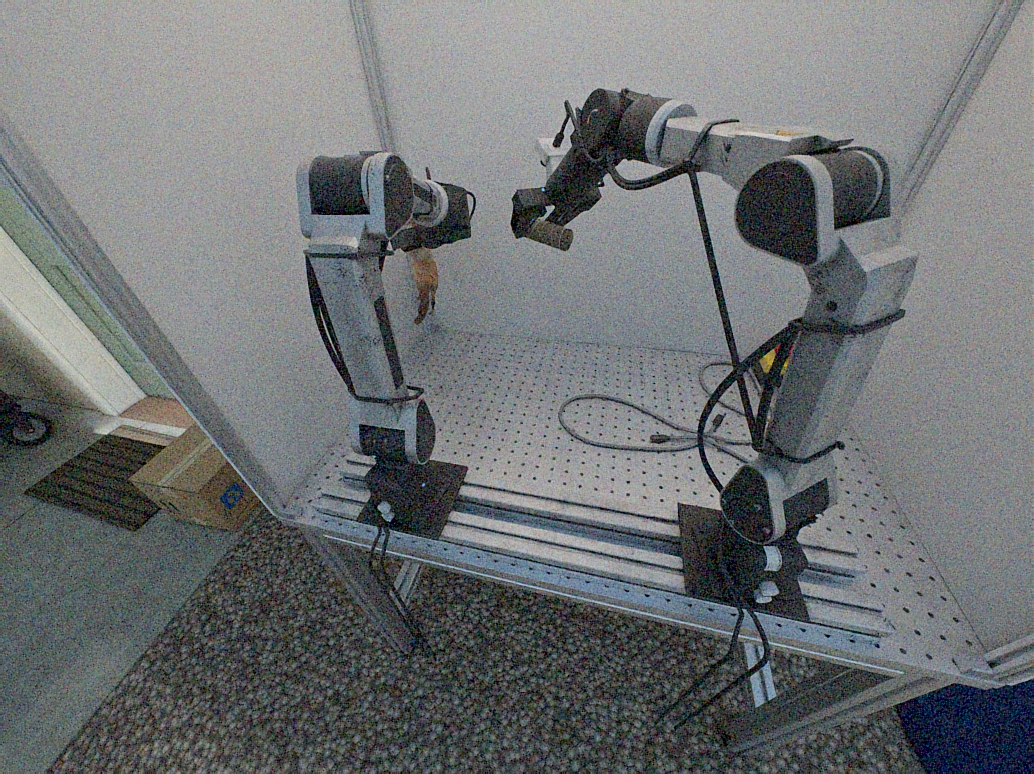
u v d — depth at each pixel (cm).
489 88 65.9
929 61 50.9
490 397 79.9
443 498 55.4
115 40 34.1
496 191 76.7
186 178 41.6
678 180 67.6
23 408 209.2
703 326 83.7
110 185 35.3
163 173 39.4
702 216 33.2
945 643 41.7
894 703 49.7
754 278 74.7
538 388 81.3
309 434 65.2
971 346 47.0
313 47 55.8
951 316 50.3
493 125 69.4
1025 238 42.0
